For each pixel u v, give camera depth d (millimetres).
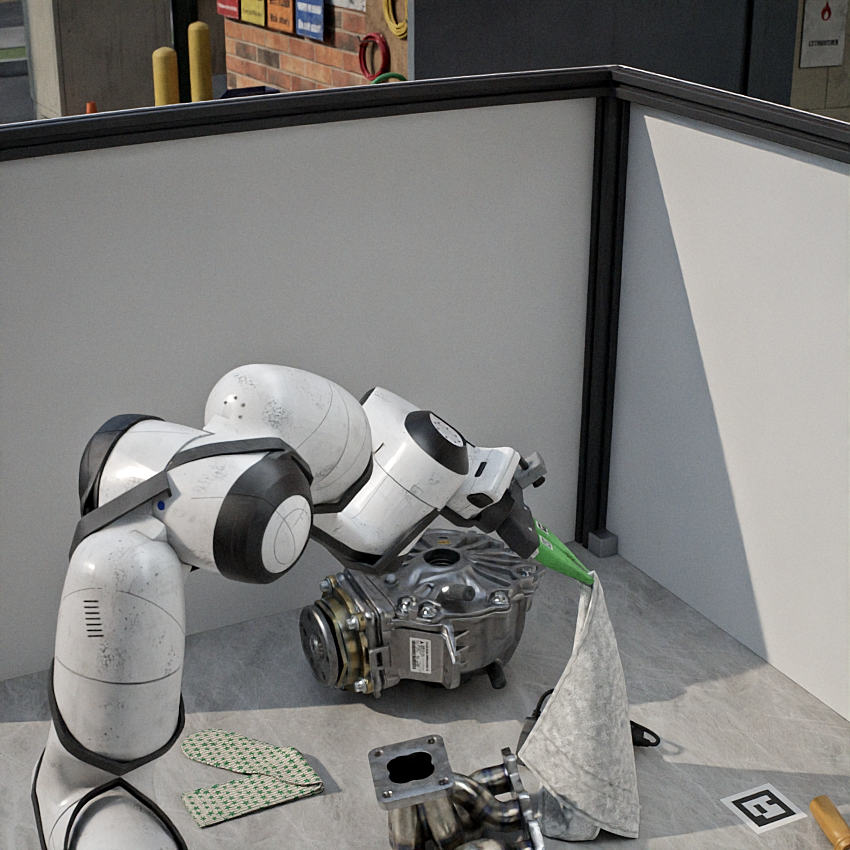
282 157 2058
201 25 7381
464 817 1841
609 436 2493
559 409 2471
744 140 2012
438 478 1547
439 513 1587
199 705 2146
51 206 1938
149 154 1969
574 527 2596
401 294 2240
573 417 2491
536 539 1677
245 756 2017
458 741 2058
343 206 2133
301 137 2058
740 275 2090
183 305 2087
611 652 1779
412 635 2044
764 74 3610
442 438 1551
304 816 1908
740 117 1963
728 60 3487
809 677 2148
